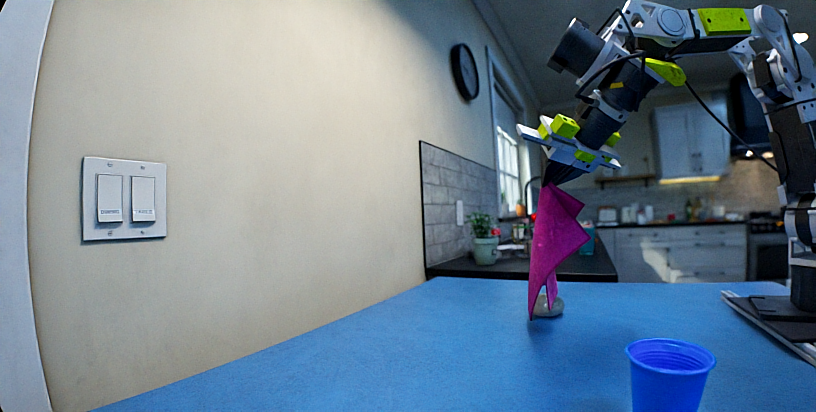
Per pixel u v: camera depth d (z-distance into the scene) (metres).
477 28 1.919
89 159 0.336
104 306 0.346
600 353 0.394
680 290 0.636
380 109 0.943
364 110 0.875
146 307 0.395
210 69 0.495
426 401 0.320
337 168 0.773
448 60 1.443
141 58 0.394
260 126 0.586
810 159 0.298
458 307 0.676
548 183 0.477
